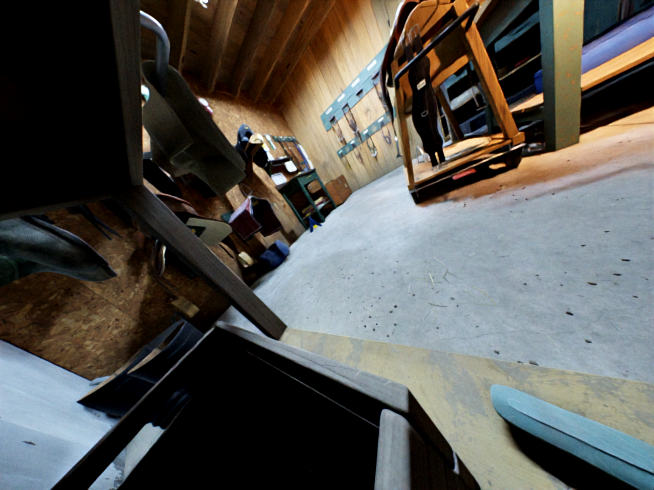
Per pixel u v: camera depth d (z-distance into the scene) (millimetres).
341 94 2580
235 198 1814
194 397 235
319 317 656
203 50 1700
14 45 178
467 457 146
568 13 532
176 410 485
